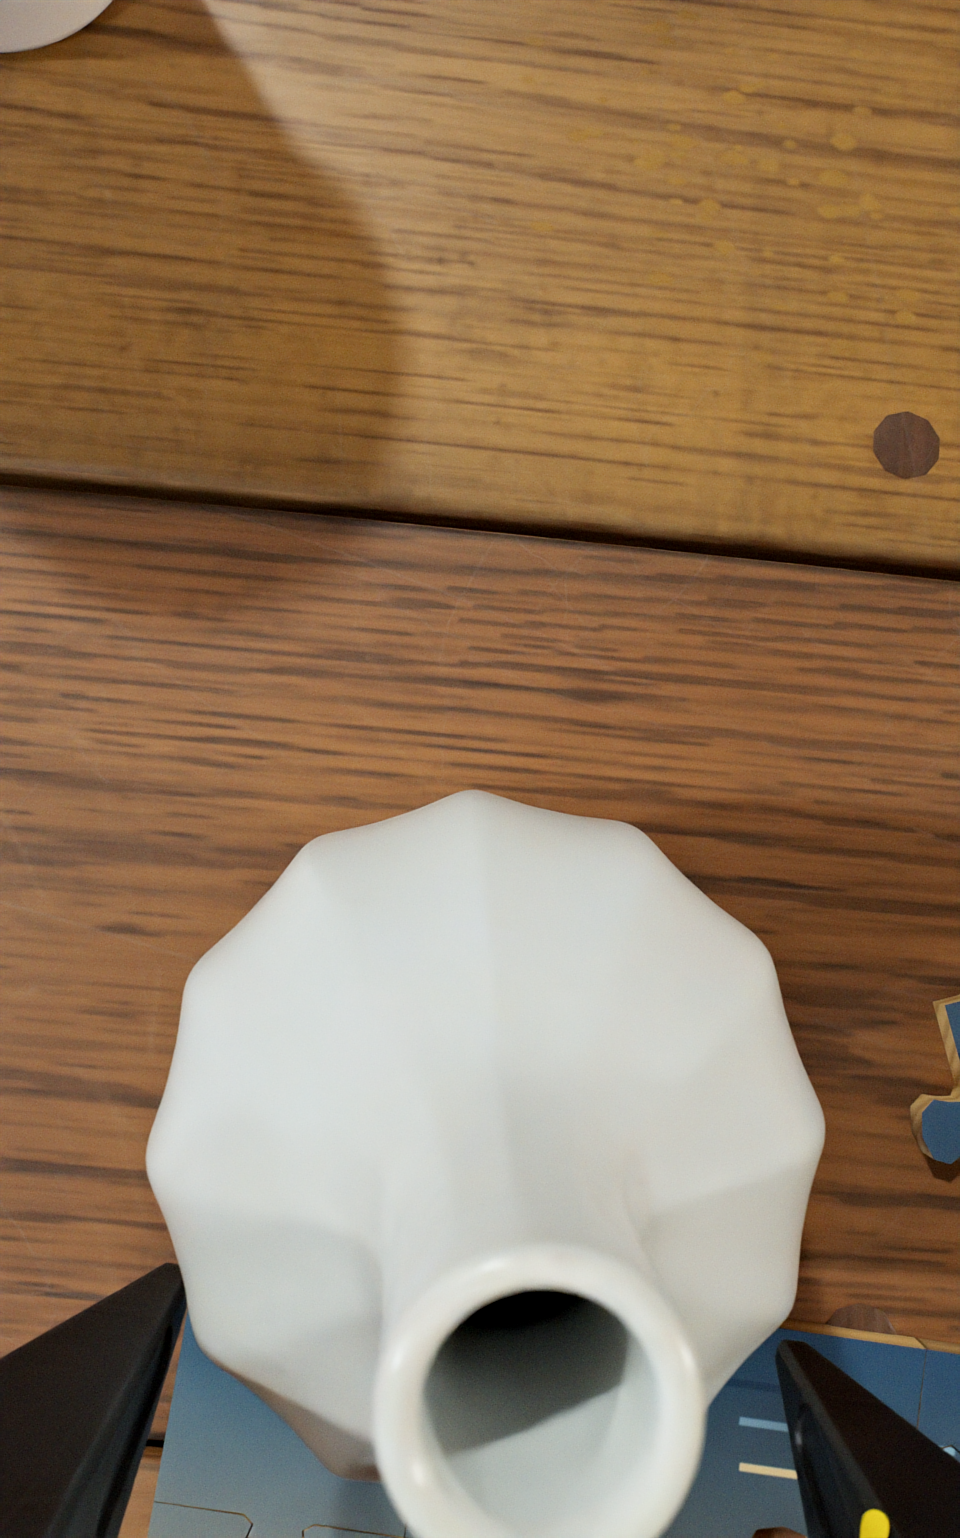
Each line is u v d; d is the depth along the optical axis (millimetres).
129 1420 111
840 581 214
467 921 111
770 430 216
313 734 206
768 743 210
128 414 211
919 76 225
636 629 211
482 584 211
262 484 211
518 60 222
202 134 217
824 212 221
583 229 219
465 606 210
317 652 208
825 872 208
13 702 205
